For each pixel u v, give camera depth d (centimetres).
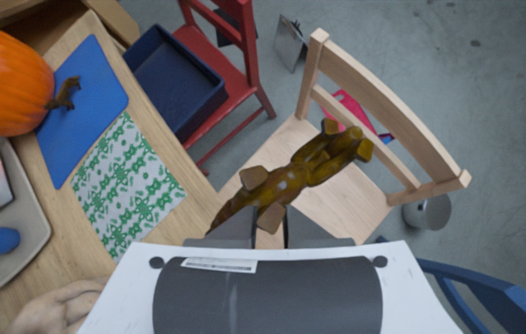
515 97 113.2
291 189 17.9
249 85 86.0
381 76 125.7
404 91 123.2
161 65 91.3
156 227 53.7
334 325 5.2
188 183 53.9
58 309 27.2
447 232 111.4
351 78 47.6
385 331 5.7
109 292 7.2
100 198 56.3
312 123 127.7
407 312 6.1
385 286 7.4
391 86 124.5
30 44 102.0
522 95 112.9
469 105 116.5
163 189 54.3
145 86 91.1
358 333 5.1
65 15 101.0
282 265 6.8
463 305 50.9
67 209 57.8
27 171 61.8
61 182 58.6
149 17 149.8
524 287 102.3
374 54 127.5
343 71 47.8
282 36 118.1
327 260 7.0
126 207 55.0
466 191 112.0
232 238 12.6
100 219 55.7
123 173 56.1
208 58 89.5
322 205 79.2
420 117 120.6
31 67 50.2
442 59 121.6
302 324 5.3
